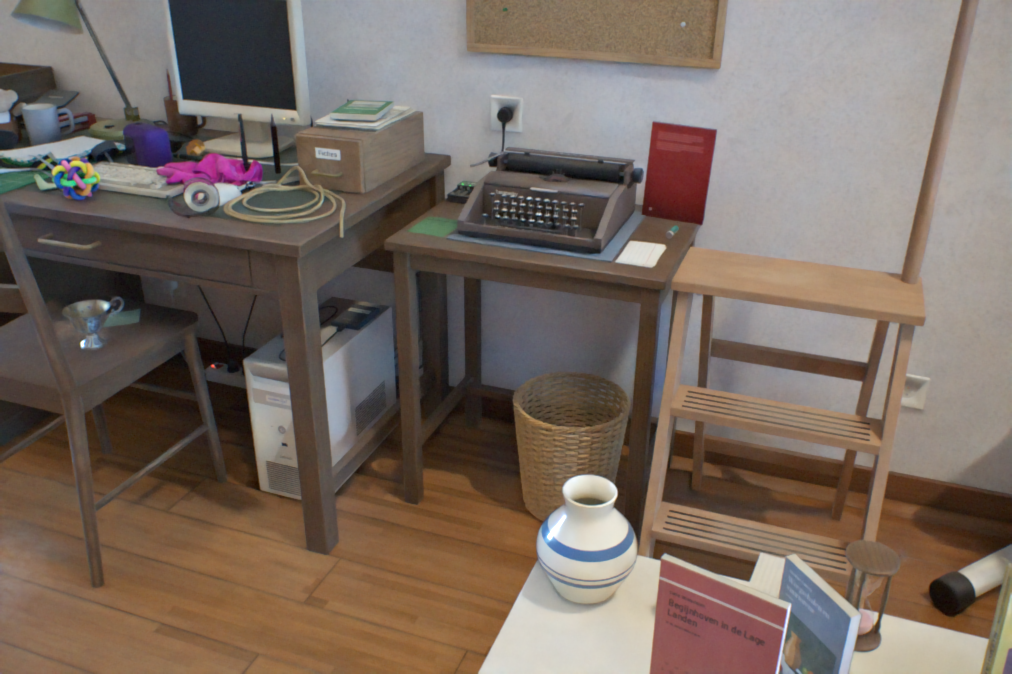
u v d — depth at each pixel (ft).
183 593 6.308
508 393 7.786
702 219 6.629
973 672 3.679
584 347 7.845
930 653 3.769
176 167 6.551
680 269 5.753
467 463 7.784
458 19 7.040
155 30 8.043
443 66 7.241
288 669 5.701
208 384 8.983
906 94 6.165
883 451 5.353
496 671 3.658
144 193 6.328
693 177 6.528
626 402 6.845
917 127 6.225
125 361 6.208
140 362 6.450
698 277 5.635
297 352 5.968
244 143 6.759
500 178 6.460
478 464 7.772
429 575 6.500
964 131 6.134
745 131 6.634
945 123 5.149
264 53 7.077
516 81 7.082
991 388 6.776
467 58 7.144
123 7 8.061
